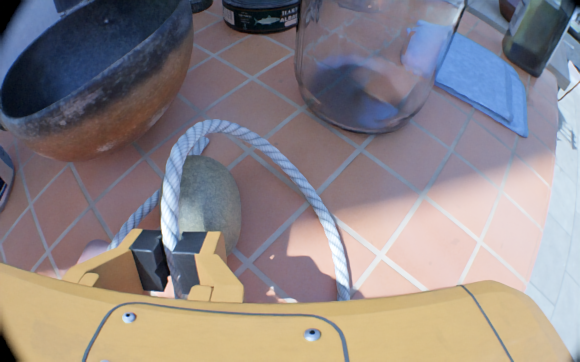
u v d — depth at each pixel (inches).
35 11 6.59
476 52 10.47
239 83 8.67
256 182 6.99
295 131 7.81
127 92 4.66
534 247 6.38
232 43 9.79
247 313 2.14
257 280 5.86
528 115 9.19
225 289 2.83
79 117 4.21
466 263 6.17
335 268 5.92
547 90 10.57
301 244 6.30
